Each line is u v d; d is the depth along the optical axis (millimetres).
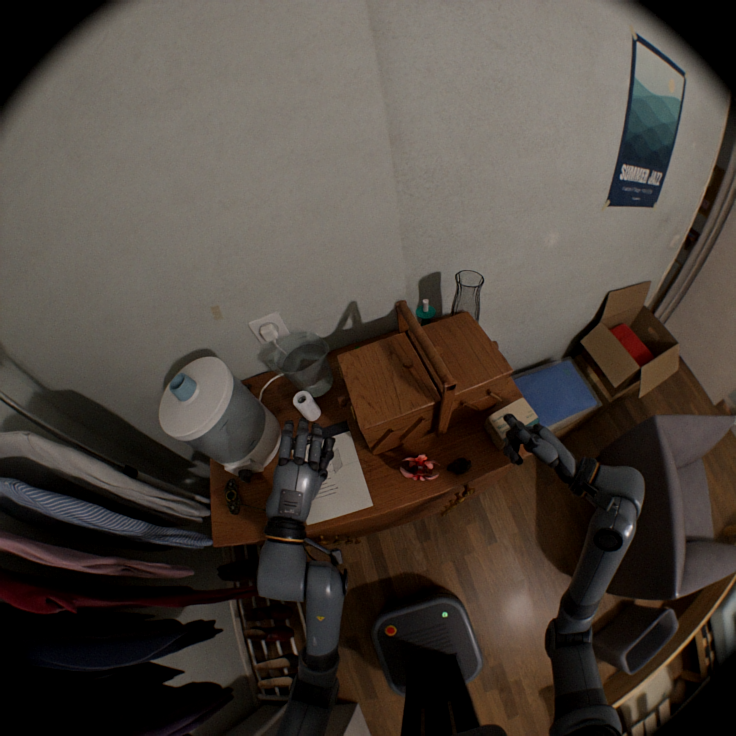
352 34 212
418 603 866
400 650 738
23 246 223
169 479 1088
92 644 144
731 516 624
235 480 570
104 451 745
